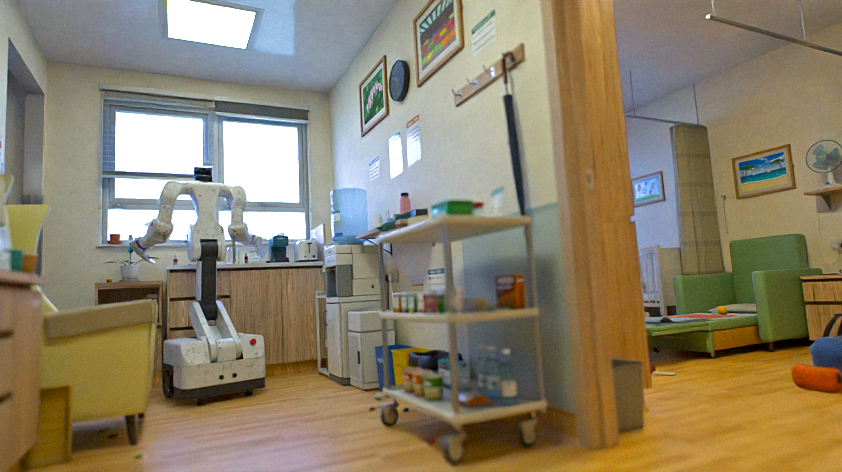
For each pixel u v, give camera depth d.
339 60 4.327
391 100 3.587
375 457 1.908
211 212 3.570
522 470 1.692
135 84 4.306
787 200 4.501
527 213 2.201
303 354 4.106
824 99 4.243
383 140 3.726
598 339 1.913
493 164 2.441
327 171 4.944
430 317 1.924
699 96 5.253
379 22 3.753
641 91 5.434
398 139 3.474
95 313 2.206
